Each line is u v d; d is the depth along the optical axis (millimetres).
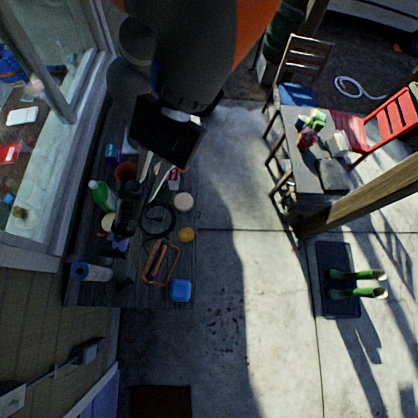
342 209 1319
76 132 911
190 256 937
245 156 2207
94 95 1048
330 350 1573
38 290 680
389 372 1521
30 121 1282
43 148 907
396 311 1713
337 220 1374
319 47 1715
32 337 637
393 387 1476
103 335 1230
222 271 1754
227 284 1718
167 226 980
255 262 1801
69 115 862
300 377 1491
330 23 3573
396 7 2733
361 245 1928
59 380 767
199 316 1613
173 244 951
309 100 1917
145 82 782
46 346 708
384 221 2045
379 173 2274
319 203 1733
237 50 218
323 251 1874
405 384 1485
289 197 2063
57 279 792
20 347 588
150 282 793
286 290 1730
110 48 1164
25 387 517
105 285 869
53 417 701
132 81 750
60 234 776
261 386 1456
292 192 1768
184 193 985
